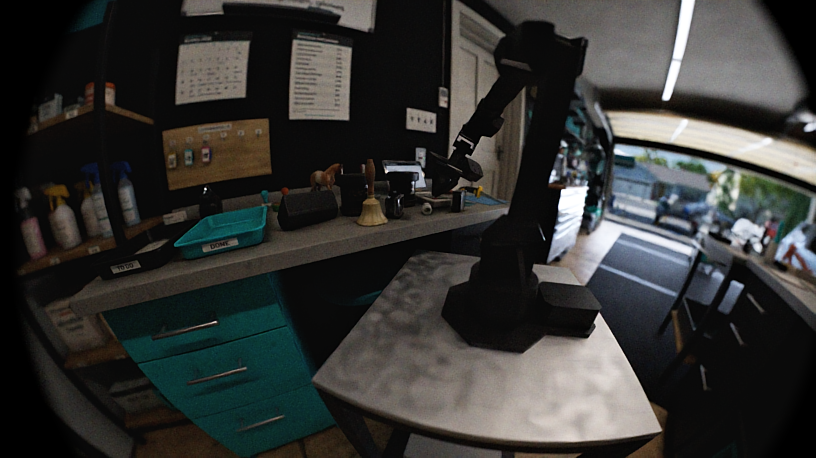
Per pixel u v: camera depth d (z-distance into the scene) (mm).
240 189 686
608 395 177
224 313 327
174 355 252
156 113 361
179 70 359
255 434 412
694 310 783
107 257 159
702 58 574
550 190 1746
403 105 1029
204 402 300
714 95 840
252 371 388
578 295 320
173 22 250
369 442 326
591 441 131
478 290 324
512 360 262
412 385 229
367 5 688
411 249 920
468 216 636
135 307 188
